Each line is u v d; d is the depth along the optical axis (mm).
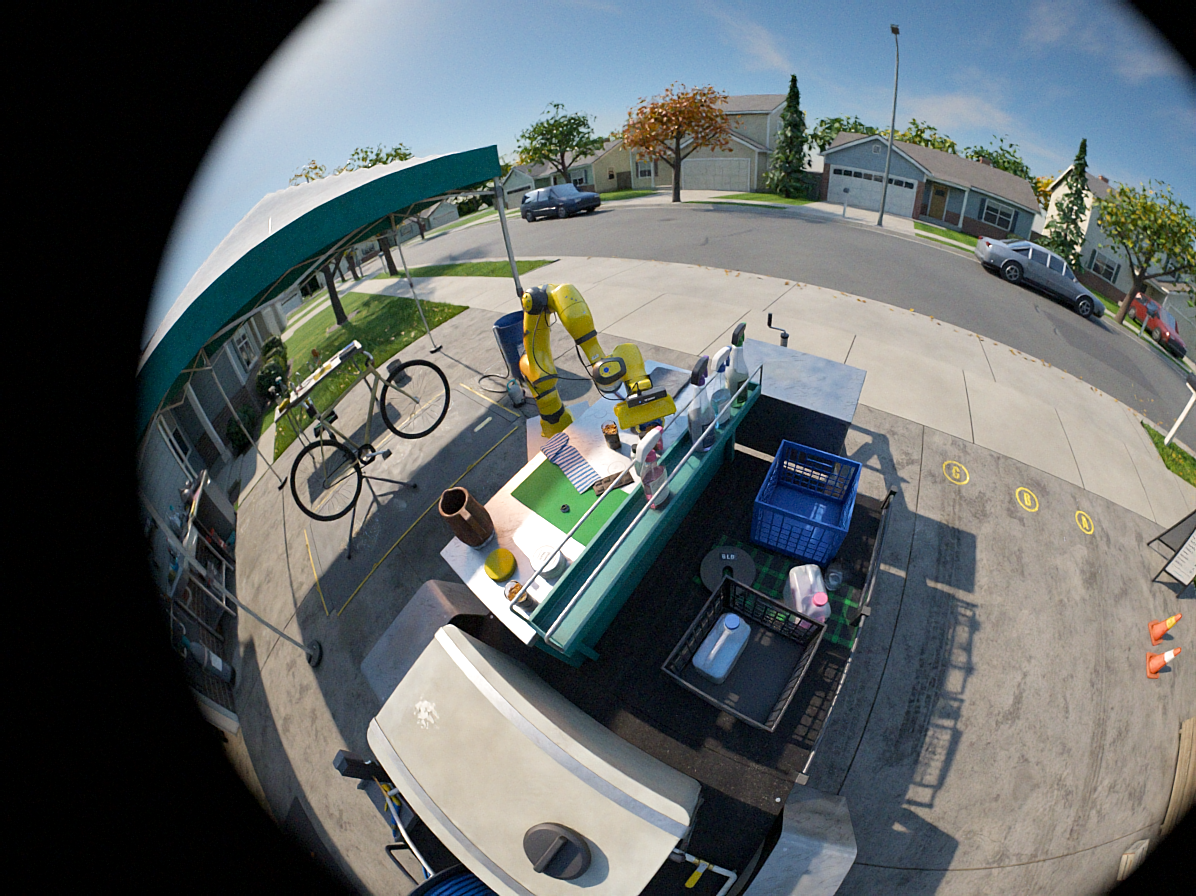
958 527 1940
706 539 1361
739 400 1281
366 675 620
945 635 1445
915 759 999
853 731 1154
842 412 1419
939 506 2071
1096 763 565
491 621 1032
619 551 868
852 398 1492
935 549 1838
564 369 3237
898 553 1838
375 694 585
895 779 944
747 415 1635
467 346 3778
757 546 1339
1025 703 1053
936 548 1843
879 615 1575
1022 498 2074
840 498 1509
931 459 2387
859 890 523
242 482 1661
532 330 1168
